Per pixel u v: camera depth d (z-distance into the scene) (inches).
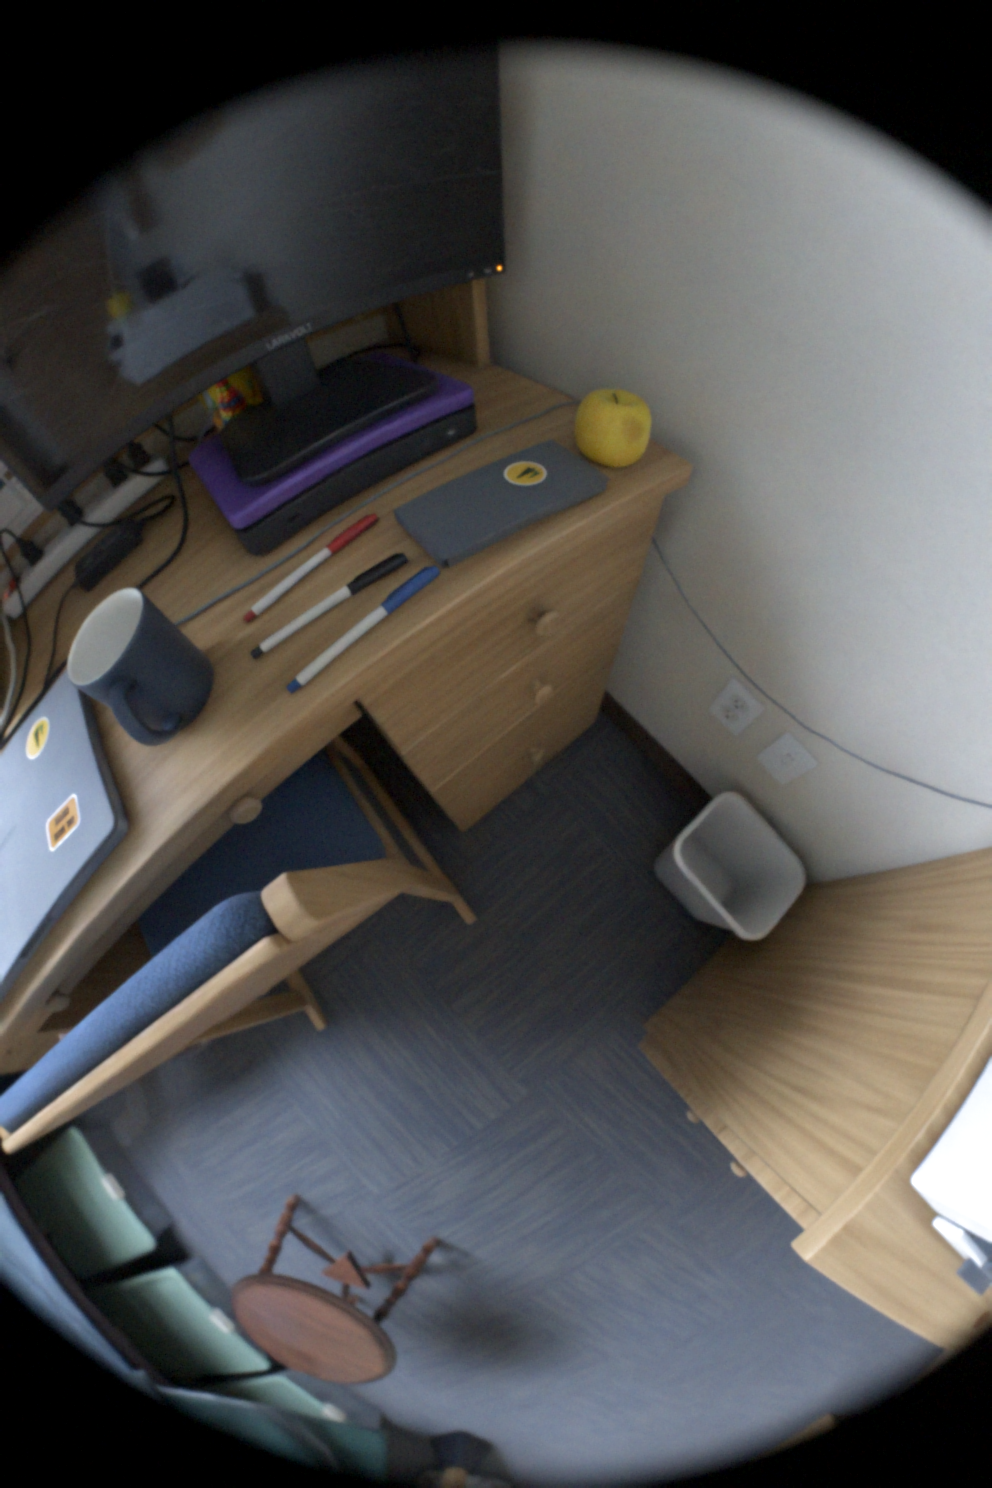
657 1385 18.51
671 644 28.63
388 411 13.00
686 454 17.14
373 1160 30.93
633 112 4.31
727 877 38.99
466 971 37.03
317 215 6.72
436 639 14.89
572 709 32.97
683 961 36.87
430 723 19.26
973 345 4.92
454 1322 23.82
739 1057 20.36
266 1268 18.29
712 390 13.55
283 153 3.96
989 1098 6.51
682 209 7.45
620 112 4.47
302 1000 33.64
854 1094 11.63
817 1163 10.06
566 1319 23.99
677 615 26.14
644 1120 32.19
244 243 6.26
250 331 9.20
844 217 4.49
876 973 16.57
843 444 11.14
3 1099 5.86
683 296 10.77
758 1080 17.29
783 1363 17.37
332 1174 30.16
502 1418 16.66
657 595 26.35
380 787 40.55
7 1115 5.53
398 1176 30.44
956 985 11.30
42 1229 16.51
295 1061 33.98
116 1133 28.83
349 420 12.54
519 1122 32.48
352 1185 29.86
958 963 12.03
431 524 13.28
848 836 24.93
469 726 22.43
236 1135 30.85
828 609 16.87
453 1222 28.78
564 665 25.09
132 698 9.47
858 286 6.22
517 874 39.70
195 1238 25.22
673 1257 26.52
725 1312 22.76
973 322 4.37
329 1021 35.39
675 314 11.69
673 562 23.19
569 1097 33.21
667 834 40.58
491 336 19.05
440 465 15.32
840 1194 8.09
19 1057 19.81
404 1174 30.54
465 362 18.73
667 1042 28.77
